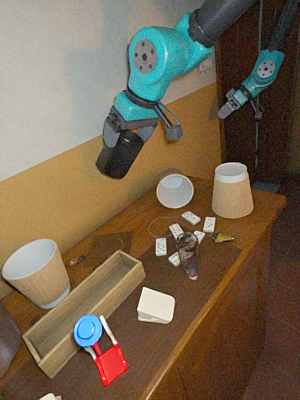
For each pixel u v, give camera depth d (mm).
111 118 473
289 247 1439
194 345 432
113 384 333
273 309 1152
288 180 2033
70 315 435
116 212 734
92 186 649
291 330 1062
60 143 559
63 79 531
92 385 338
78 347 383
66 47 520
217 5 361
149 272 487
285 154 1859
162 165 839
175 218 621
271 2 1454
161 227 603
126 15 607
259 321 795
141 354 357
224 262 466
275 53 737
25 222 542
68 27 515
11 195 508
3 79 453
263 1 1486
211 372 540
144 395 315
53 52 504
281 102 1685
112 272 496
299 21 1420
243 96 848
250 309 670
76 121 575
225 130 2057
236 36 1635
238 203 550
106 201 696
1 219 504
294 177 2003
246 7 358
